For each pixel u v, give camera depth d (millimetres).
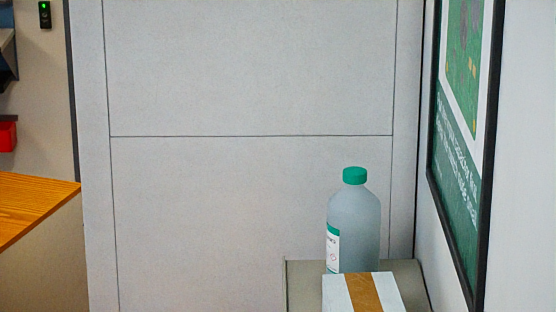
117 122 2213
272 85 2200
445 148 1898
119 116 2209
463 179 1723
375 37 2176
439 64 1961
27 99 5210
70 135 5281
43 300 3919
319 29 2165
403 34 2176
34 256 3827
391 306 1913
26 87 5190
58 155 5313
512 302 1399
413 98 2223
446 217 1877
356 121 2234
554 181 1191
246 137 2236
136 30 2150
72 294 4108
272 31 2162
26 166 5325
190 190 2270
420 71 2204
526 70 1318
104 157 2237
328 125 2235
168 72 2182
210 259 2326
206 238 2309
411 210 2308
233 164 2255
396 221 2315
